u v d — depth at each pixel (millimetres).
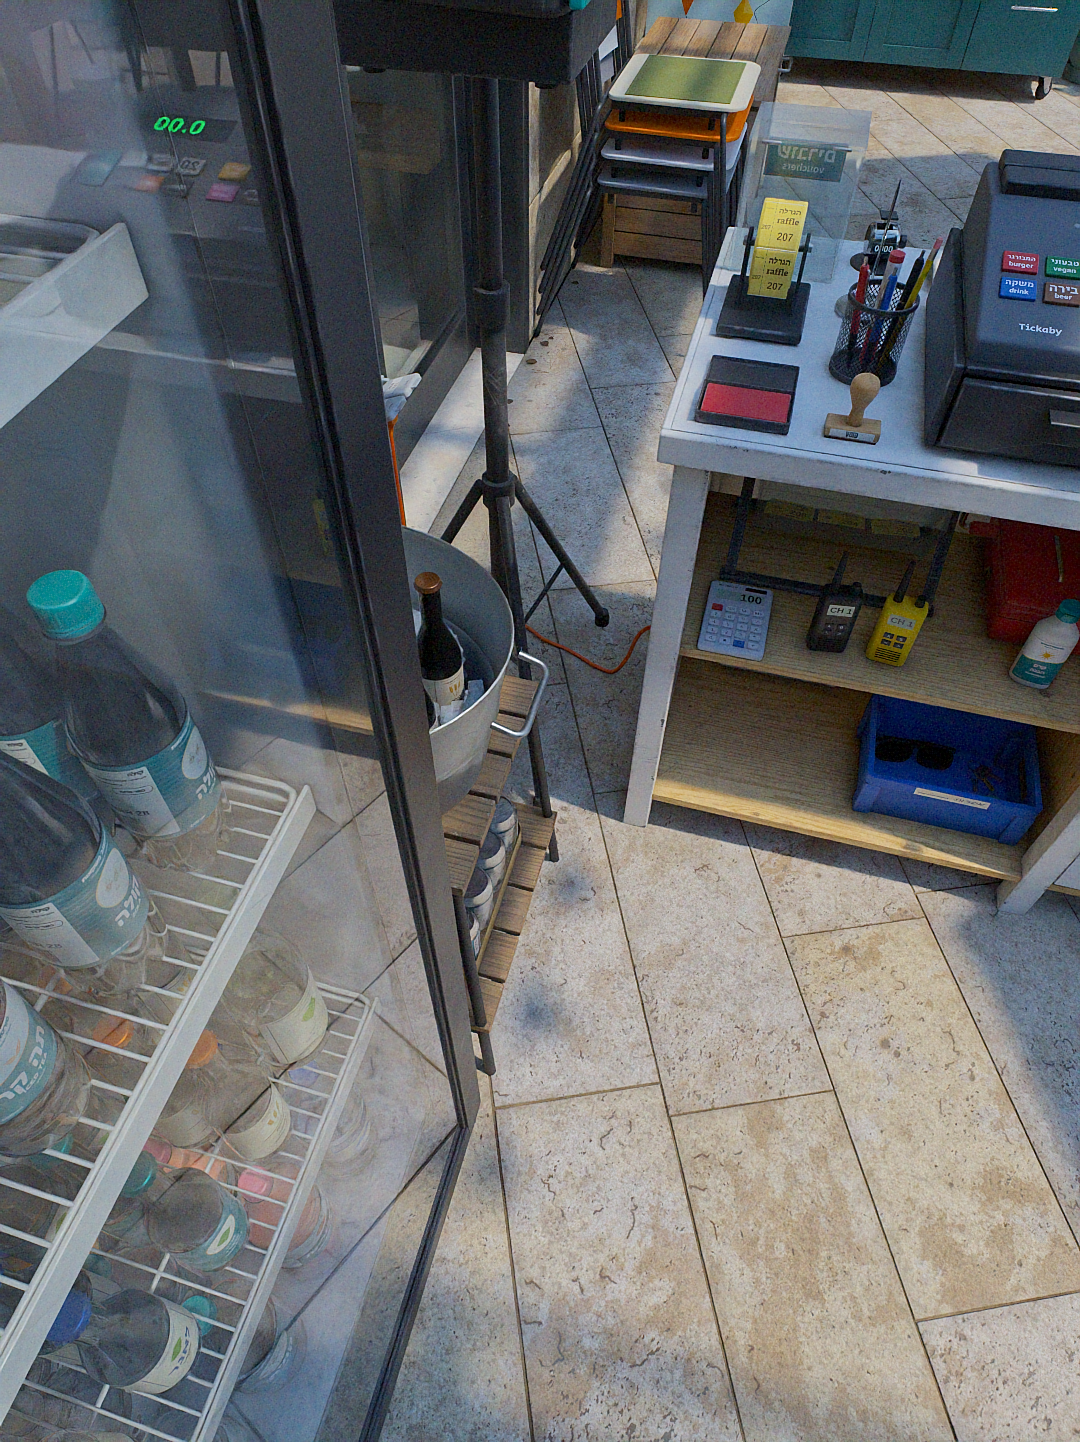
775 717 1765
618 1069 1451
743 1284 1265
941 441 1021
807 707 1780
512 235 2560
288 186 329
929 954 1573
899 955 1572
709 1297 1259
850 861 1689
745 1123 1399
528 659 1069
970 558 1544
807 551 1557
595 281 3127
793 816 1621
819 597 1356
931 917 1617
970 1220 1315
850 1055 1464
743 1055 1465
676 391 1125
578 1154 1372
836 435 1054
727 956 1571
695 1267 1279
